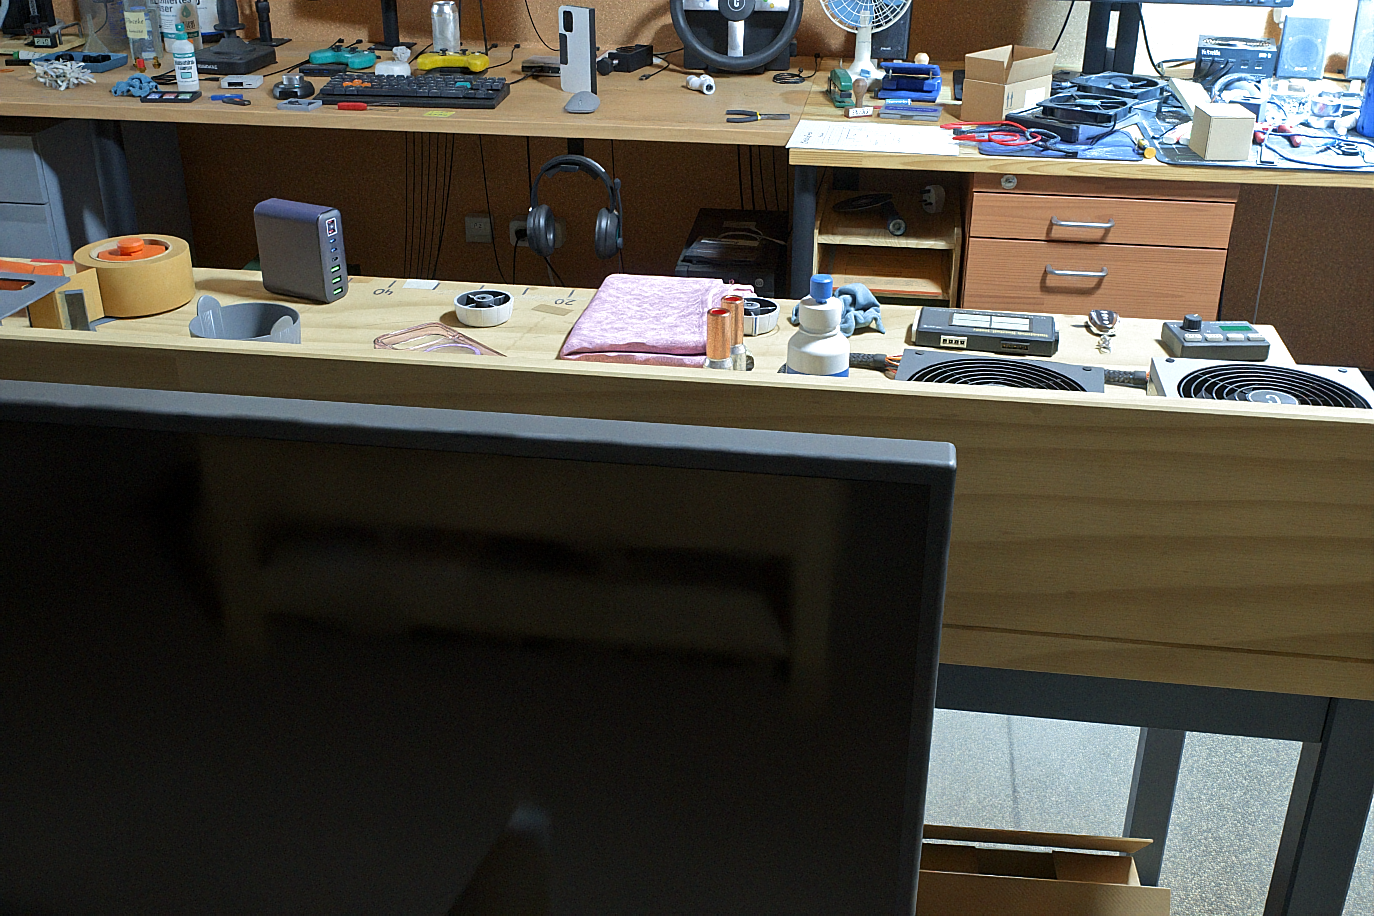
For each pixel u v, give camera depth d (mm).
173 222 3506
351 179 3565
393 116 2698
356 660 732
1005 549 882
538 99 2834
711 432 665
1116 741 2180
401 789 764
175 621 739
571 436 661
